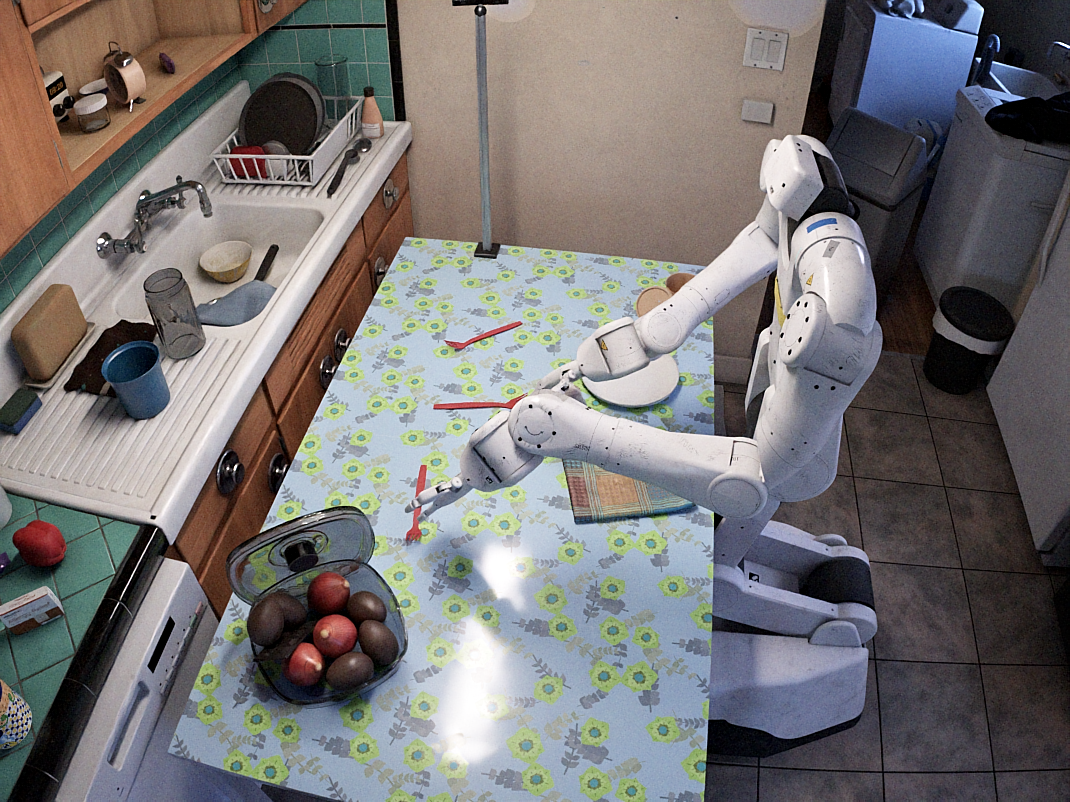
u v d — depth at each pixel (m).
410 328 1.808
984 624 2.073
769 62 1.980
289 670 1.119
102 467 1.285
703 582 1.327
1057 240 2.163
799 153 0.996
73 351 1.509
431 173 2.408
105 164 1.662
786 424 0.975
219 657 1.194
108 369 1.334
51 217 1.500
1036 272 2.505
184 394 1.424
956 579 2.195
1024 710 1.858
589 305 1.881
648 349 1.405
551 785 1.067
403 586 1.312
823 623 1.630
